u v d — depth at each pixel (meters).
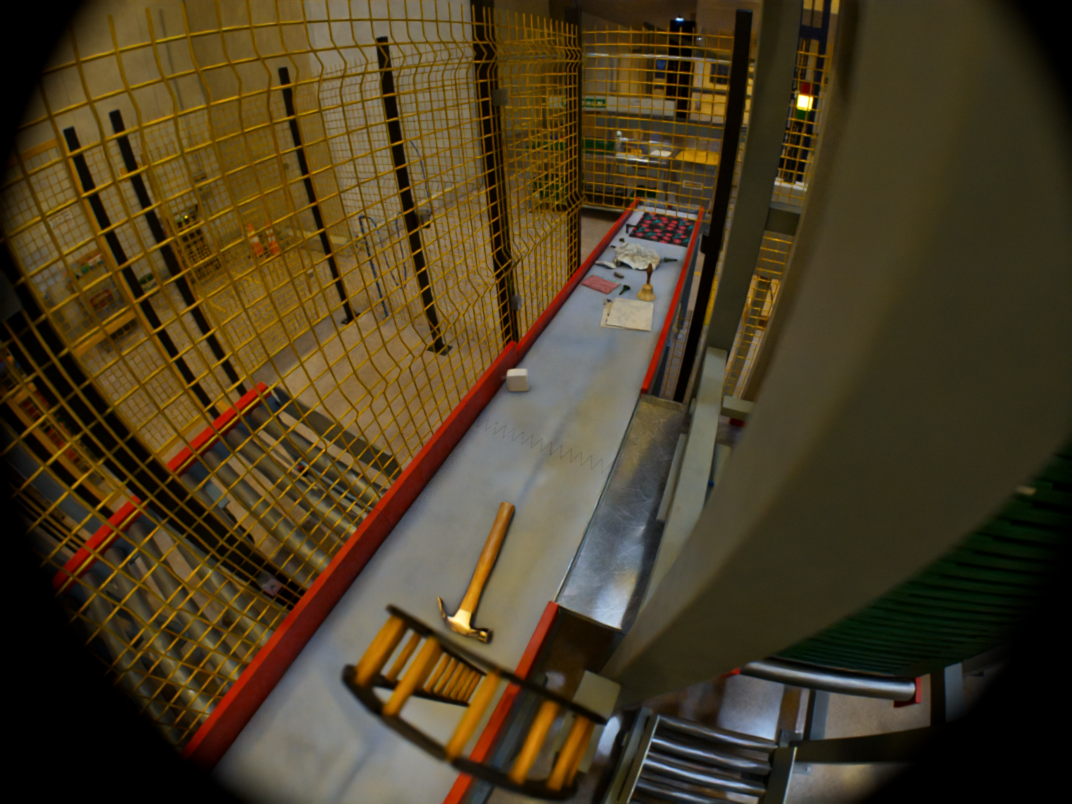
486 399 1.192
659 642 0.245
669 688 0.361
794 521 0.112
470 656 0.184
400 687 0.171
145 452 0.383
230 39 3.257
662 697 1.114
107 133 2.958
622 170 4.311
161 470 0.407
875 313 0.071
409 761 0.449
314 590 0.637
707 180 4.082
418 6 3.986
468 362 2.758
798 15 0.565
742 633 0.182
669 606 0.235
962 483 0.076
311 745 0.439
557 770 0.167
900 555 0.100
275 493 1.838
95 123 2.771
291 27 2.882
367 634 0.644
